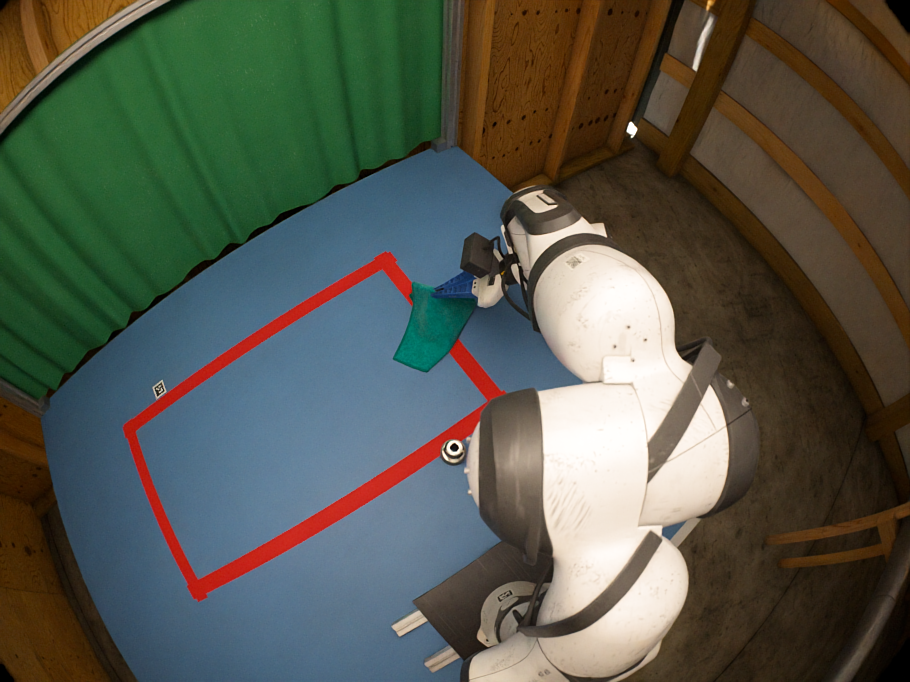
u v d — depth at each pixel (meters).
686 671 1.051
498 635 0.528
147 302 0.969
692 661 1.073
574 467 0.218
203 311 0.974
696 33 1.511
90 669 0.734
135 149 0.637
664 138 2.253
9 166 0.368
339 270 1.032
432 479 0.814
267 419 0.857
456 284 0.833
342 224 1.101
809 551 1.231
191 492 0.767
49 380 0.804
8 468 0.918
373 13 0.745
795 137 1.393
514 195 0.550
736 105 1.613
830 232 1.479
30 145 0.389
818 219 1.525
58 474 0.726
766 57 1.233
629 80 1.829
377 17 0.762
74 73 0.375
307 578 0.707
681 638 1.140
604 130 2.165
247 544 0.728
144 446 0.802
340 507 0.781
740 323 1.818
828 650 0.840
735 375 1.684
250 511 0.762
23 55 0.251
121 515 0.713
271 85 0.750
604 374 0.257
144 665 0.522
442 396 0.894
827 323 1.728
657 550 0.206
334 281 1.017
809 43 0.900
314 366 0.917
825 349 1.762
